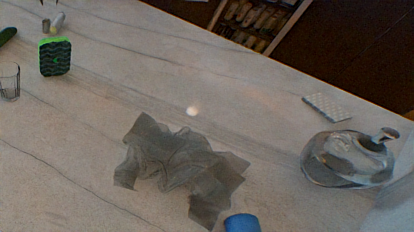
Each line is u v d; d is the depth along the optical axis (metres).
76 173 0.568
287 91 0.732
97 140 0.623
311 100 0.697
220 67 0.795
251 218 0.447
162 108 0.689
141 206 0.523
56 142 0.619
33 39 0.879
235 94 0.723
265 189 0.548
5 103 0.696
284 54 1.917
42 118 0.664
